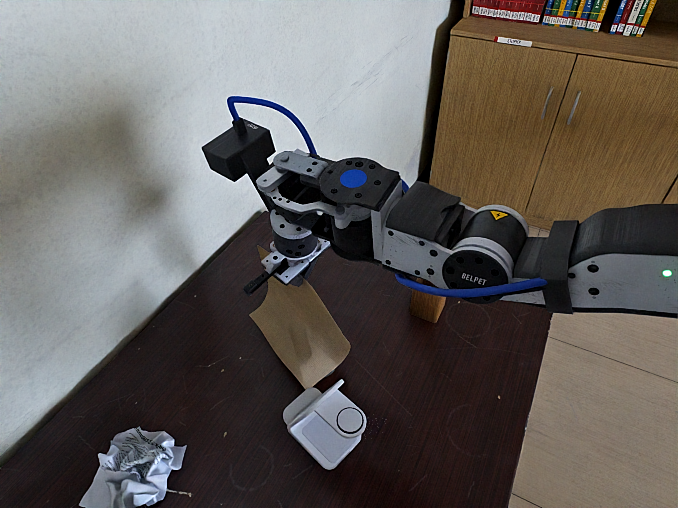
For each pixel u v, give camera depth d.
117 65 0.620
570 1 1.678
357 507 0.592
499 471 0.623
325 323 0.728
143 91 0.670
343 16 1.121
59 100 0.565
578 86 1.662
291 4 0.921
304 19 0.977
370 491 0.606
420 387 0.714
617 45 1.599
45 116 0.556
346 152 1.390
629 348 1.657
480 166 2.031
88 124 0.609
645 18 1.607
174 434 0.664
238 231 1.000
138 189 0.717
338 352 0.725
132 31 0.625
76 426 0.675
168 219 0.796
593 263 0.352
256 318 0.812
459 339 0.778
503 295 0.382
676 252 0.318
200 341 0.780
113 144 0.652
